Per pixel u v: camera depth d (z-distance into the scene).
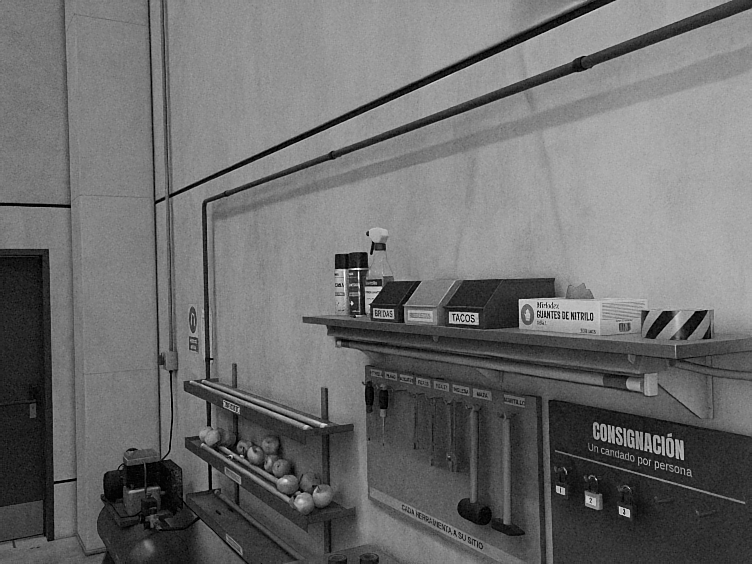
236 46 3.625
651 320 1.267
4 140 5.129
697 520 1.382
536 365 1.531
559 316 1.453
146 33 5.171
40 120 5.244
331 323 2.221
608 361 1.326
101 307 4.995
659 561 1.460
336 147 2.696
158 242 5.134
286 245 3.129
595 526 1.603
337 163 2.692
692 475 1.389
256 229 3.441
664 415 1.461
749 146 1.296
